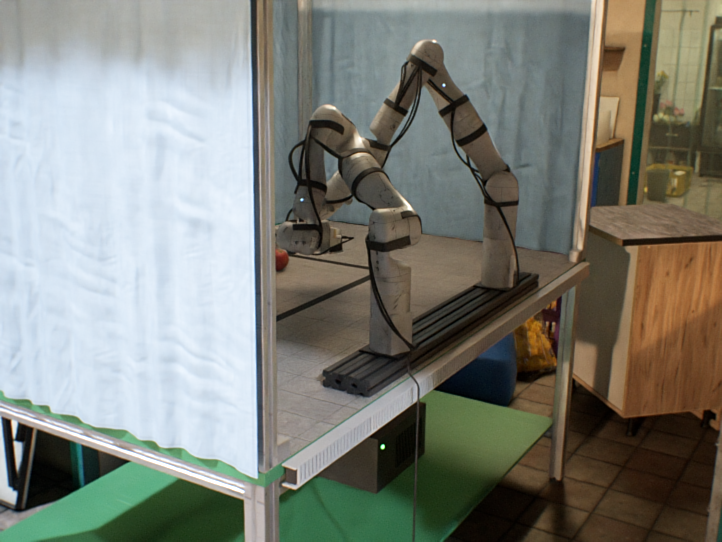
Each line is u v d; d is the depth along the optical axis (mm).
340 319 2442
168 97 1520
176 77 1492
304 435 1756
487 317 2449
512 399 4064
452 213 3375
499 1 3100
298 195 2231
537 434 3185
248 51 1400
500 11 3103
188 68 1475
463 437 3154
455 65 3235
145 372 1690
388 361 2037
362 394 1953
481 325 2410
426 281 2812
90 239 1679
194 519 2614
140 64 1524
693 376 3678
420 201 3424
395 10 3311
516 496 3230
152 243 1597
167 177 1562
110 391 1754
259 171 1464
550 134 3103
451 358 2178
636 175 7274
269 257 1525
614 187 7225
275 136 3492
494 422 3276
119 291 1689
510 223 2544
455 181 3340
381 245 1988
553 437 3281
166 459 1749
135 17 1511
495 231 2550
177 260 1593
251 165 1445
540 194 3167
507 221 2538
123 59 1541
